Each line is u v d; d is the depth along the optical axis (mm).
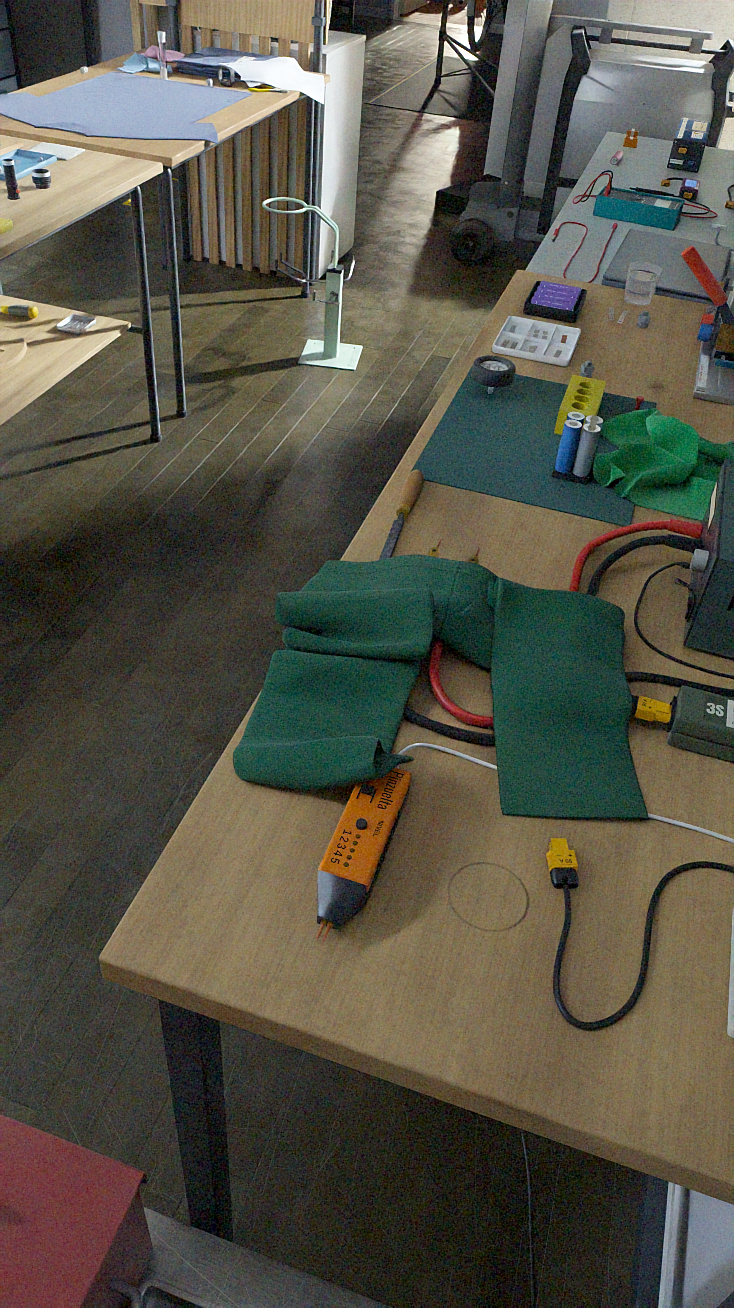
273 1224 1324
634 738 877
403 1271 1292
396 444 2962
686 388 1435
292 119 3555
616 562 1084
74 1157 713
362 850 726
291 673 881
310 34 3341
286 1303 786
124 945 686
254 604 2332
